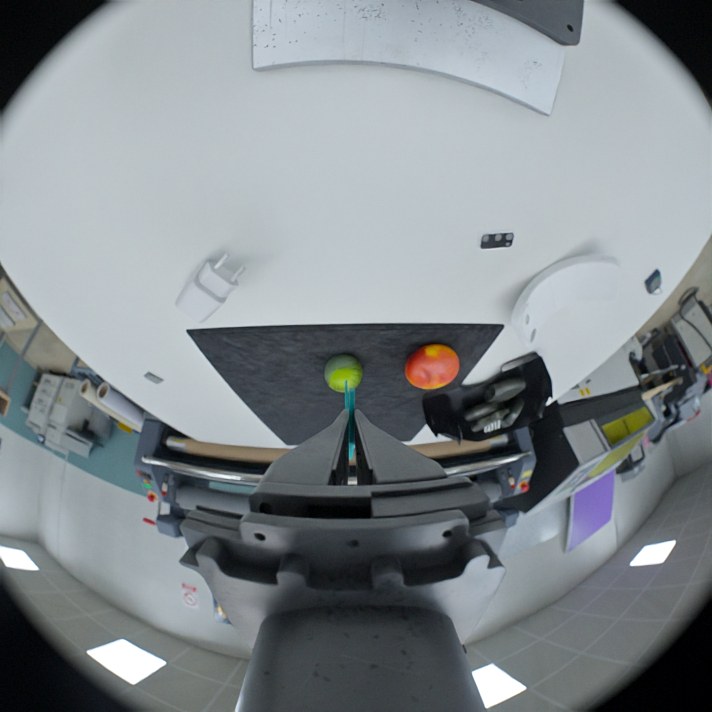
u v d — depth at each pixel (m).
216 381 0.376
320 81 0.086
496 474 1.099
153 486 0.736
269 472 0.060
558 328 0.302
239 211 0.156
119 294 0.196
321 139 0.120
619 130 0.067
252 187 0.142
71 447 1.412
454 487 0.054
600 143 0.087
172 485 0.849
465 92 0.089
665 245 0.141
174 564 1.396
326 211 0.166
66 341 0.242
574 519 1.808
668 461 2.145
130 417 0.976
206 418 0.541
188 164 0.114
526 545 1.807
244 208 0.155
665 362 1.677
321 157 0.131
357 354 0.321
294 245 0.189
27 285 0.122
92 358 0.295
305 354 0.315
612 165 0.098
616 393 1.015
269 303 0.241
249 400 0.433
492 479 1.072
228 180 0.133
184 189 0.129
